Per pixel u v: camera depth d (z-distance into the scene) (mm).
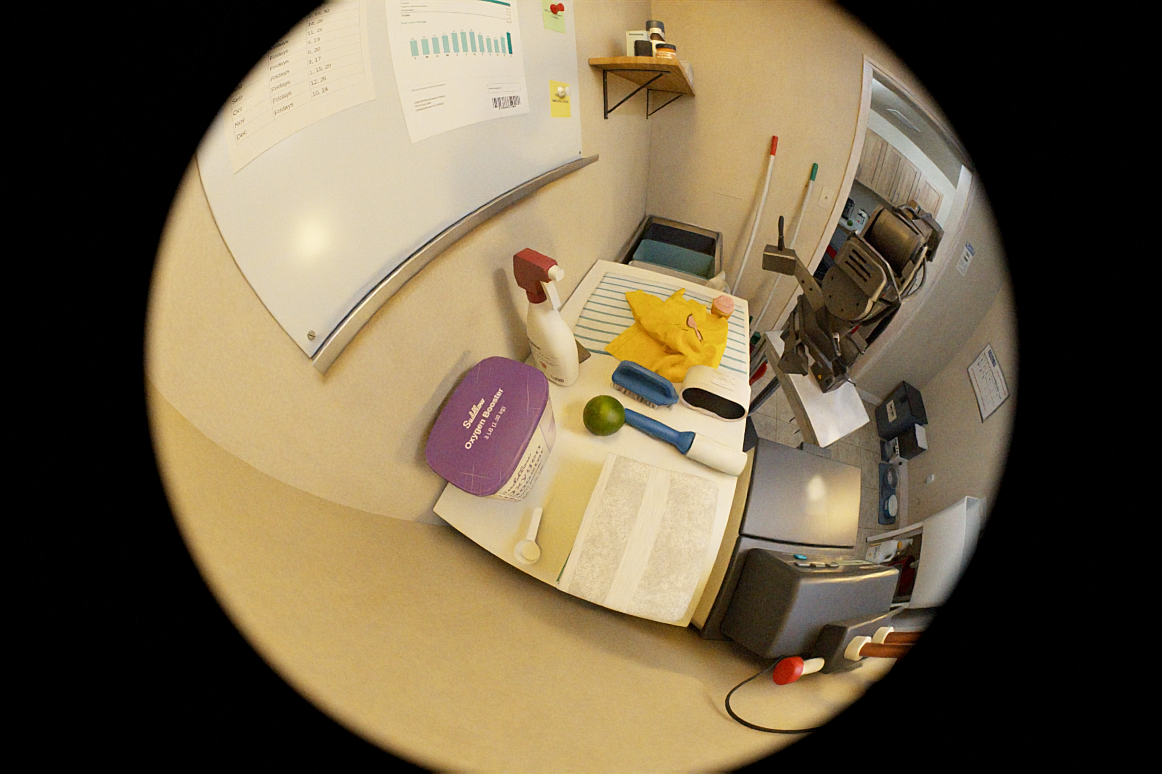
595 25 240
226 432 56
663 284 695
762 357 724
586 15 201
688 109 727
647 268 1002
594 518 287
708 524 262
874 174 907
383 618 80
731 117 665
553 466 419
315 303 137
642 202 1131
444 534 367
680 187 1065
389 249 194
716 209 1064
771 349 650
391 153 144
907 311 673
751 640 136
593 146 502
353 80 59
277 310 102
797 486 345
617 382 478
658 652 180
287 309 111
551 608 265
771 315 1344
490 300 395
